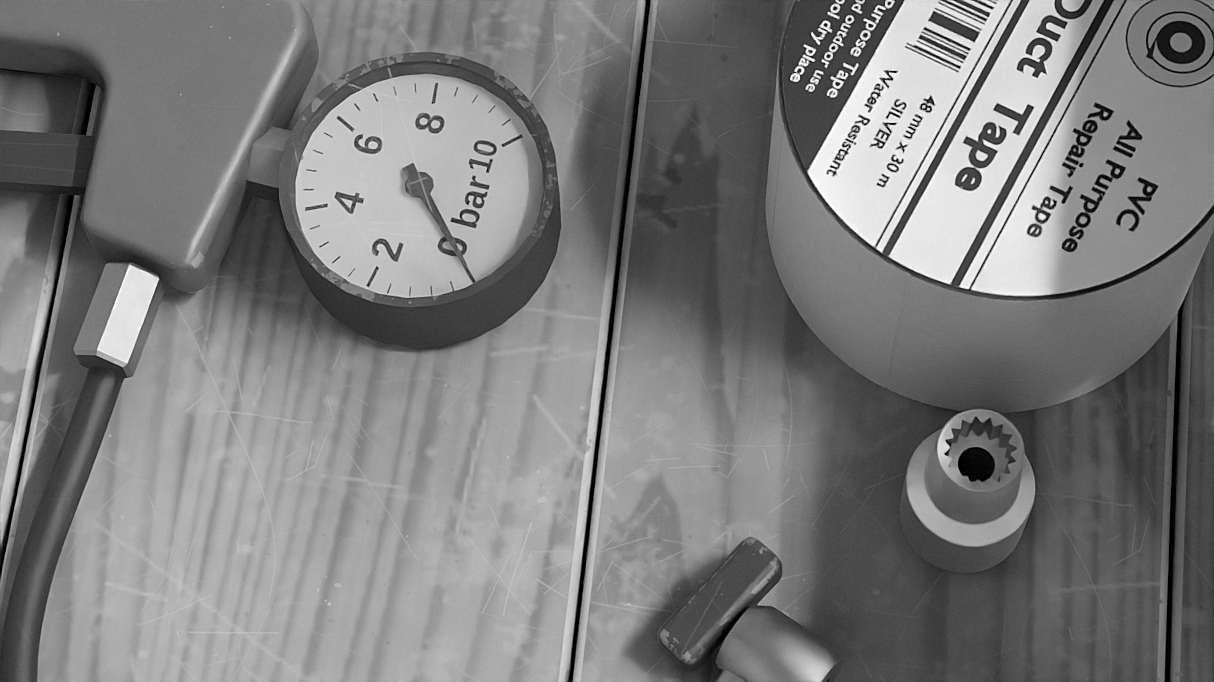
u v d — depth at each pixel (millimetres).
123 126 742
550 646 715
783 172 704
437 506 729
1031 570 720
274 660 715
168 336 747
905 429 734
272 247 755
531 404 738
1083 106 689
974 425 694
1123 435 732
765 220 756
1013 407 732
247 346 745
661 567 722
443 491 730
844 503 727
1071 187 681
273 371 743
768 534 724
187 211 732
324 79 773
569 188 760
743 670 694
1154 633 713
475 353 744
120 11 754
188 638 717
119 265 733
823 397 737
